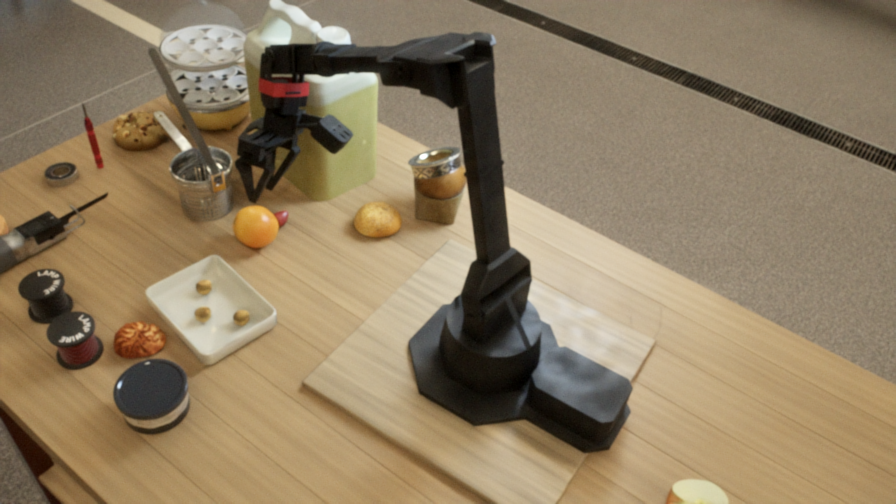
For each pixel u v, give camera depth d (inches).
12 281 43.14
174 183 50.62
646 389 40.85
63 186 49.54
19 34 129.95
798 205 109.92
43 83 119.12
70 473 35.84
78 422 36.75
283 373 39.87
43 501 68.57
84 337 38.14
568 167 112.49
